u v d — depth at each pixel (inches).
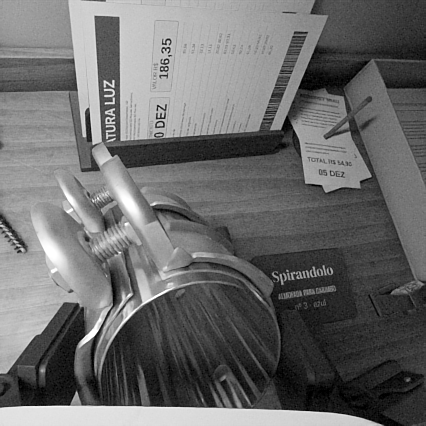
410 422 12.45
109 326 4.42
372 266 16.49
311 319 14.01
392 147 17.14
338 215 16.86
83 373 4.54
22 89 14.16
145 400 5.54
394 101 19.32
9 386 3.75
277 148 16.61
